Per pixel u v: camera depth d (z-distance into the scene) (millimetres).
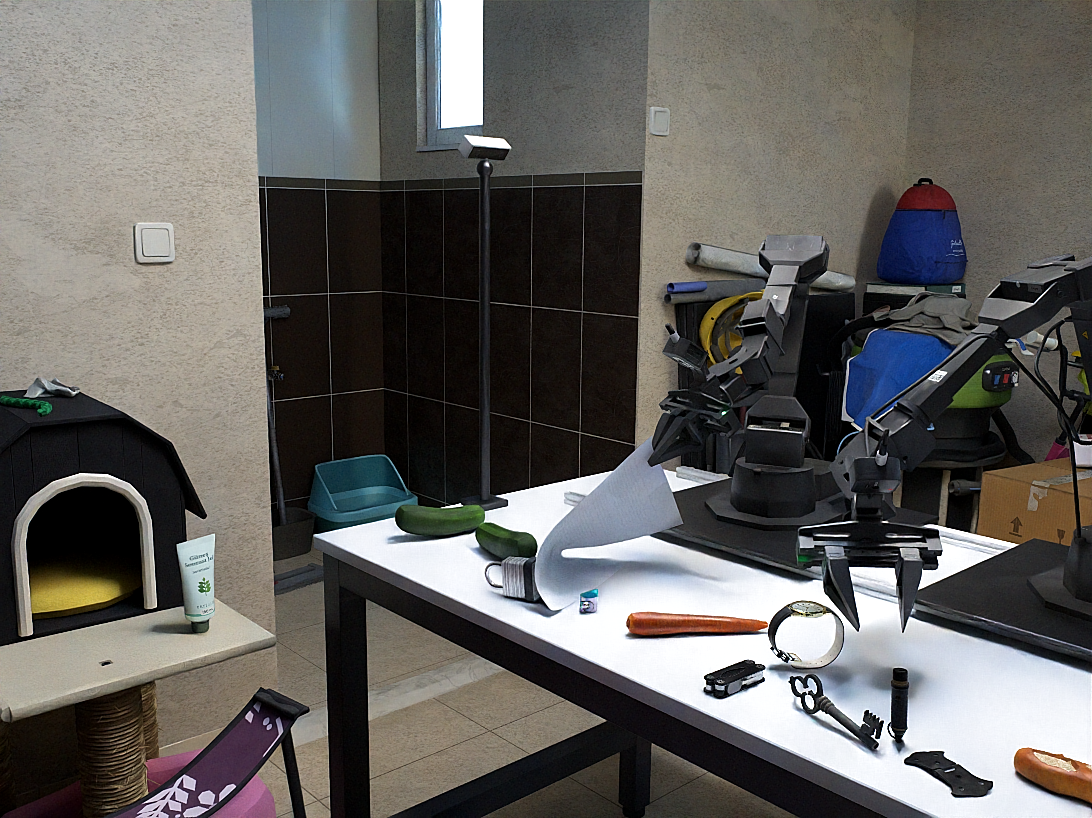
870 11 3740
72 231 2030
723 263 3280
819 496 1722
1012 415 3838
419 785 2313
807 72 3541
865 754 968
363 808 1696
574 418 3431
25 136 1950
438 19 3828
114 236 2084
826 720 1034
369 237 4129
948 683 1121
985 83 3775
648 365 3212
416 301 4031
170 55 2107
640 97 3066
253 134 2249
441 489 4049
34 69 1944
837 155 3730
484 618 1312
